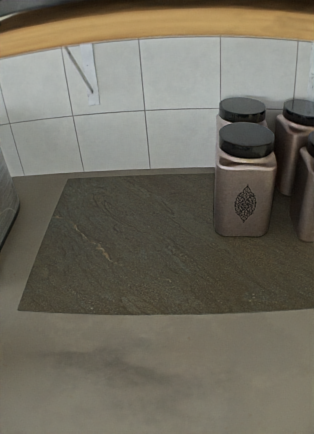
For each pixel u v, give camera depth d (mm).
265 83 655
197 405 395
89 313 506
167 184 741
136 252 597
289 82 650
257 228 591
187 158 776
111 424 379
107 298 526
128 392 413
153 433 370
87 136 745
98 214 679
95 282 551
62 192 743
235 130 540
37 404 397
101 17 241
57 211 694
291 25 238
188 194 711
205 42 608
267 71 638
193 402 399
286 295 511
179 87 670
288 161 641
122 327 489
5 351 458
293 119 600
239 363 436
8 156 776
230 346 457
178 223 647
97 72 651
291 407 380
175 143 753
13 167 796
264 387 406
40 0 236
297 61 619
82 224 659
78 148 764
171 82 664
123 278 555
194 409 392
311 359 428
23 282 559
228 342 462
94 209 691
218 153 547
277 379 412
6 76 649
